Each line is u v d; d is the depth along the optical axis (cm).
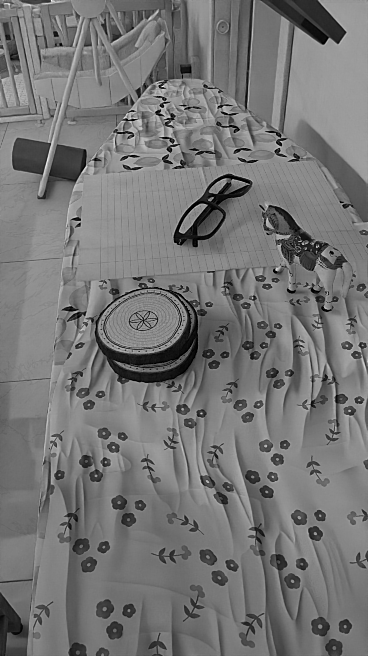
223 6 175.4
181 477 37.0
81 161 234.4
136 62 209.6
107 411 41.1
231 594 31.4
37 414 152.2
